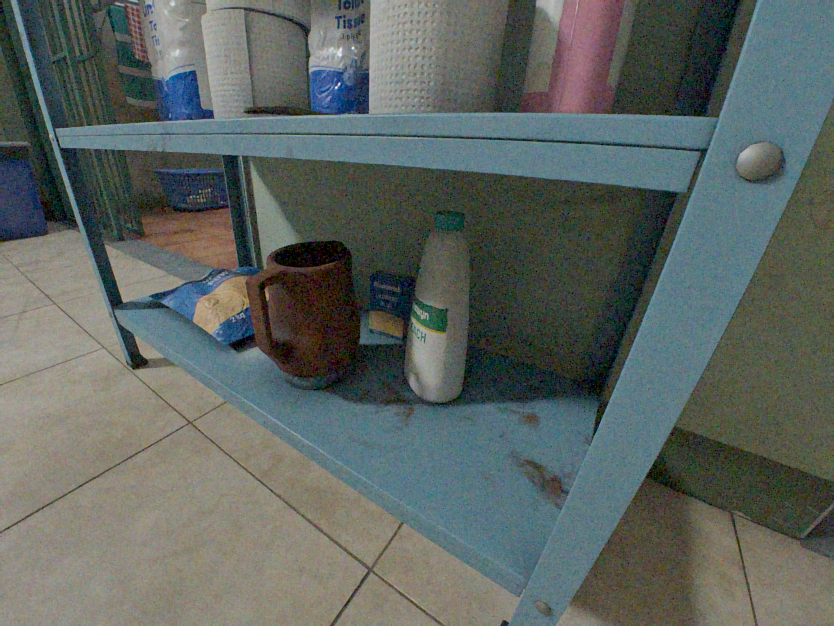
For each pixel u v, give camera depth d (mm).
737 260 125
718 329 135
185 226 1923
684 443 466
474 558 283
